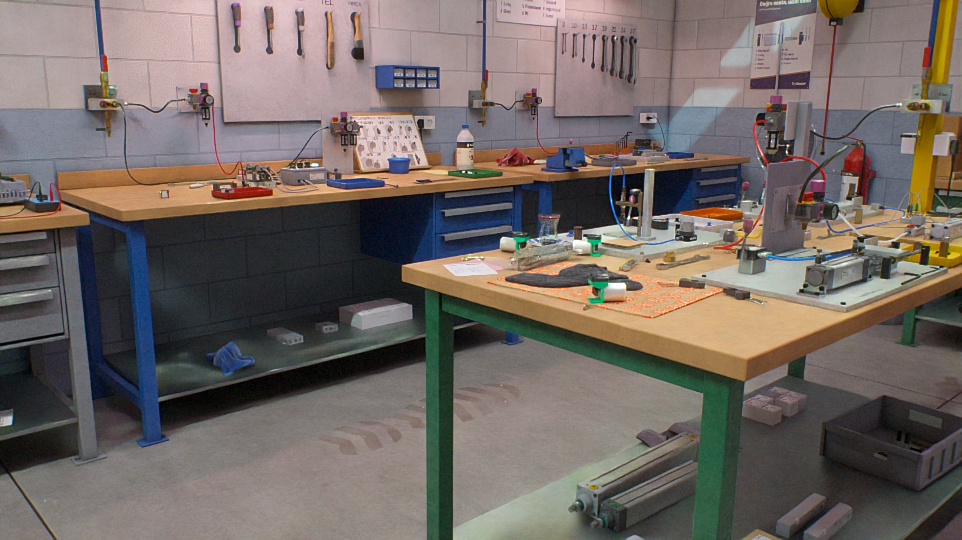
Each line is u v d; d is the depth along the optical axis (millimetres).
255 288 3906
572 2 5054
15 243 2544
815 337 1394
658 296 1602
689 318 1459
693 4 5660
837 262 1639
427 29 4336
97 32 3184
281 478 2701
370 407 3318
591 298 1565
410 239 3836
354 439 3011
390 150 4137
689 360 1320
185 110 3527
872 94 4850
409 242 3845
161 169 3484
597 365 3862
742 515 2161
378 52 4151
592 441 3015
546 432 3091
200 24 3512
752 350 1279
